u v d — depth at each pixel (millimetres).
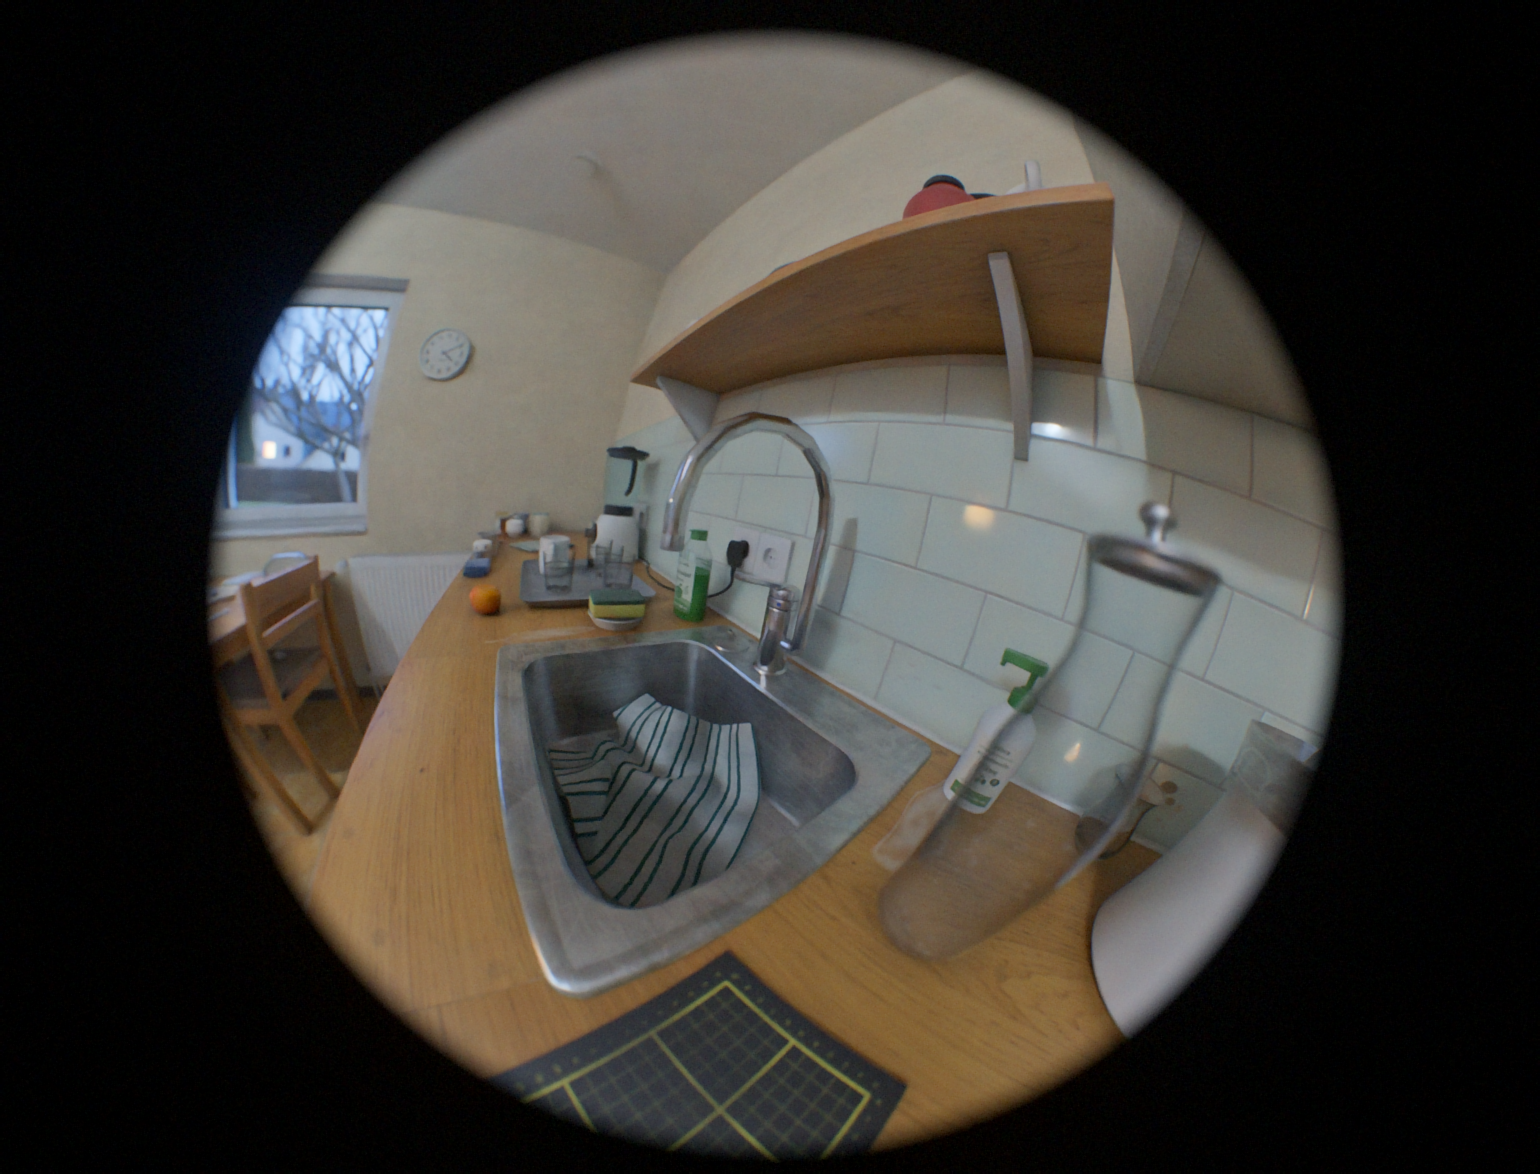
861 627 454
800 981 88
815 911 139
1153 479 158
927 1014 59
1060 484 243
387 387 487
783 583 432
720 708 486
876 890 156
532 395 1032
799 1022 62
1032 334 196
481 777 157
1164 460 143
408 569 773
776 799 392
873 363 404
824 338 369
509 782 165
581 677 407
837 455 467
